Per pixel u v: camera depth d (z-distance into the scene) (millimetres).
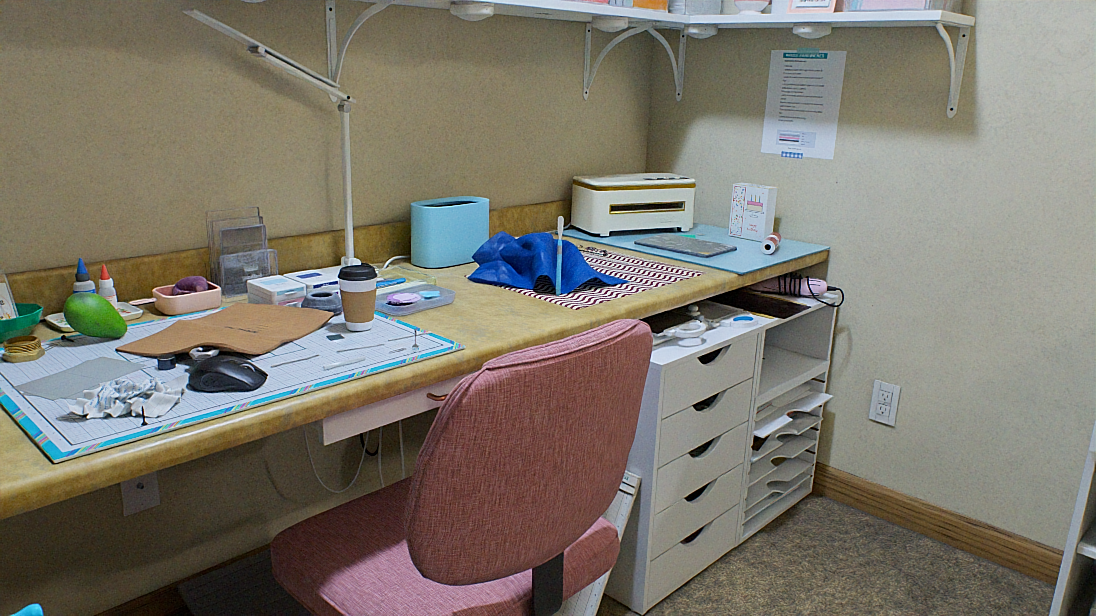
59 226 1439
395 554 1307
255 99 1646
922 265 2083
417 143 1958
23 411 1051
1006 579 2011
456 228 1882
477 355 1353
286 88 1689
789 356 2297
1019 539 2033
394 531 1371
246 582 1742
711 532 1985
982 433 2055
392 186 1933
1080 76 1779
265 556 1814
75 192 1446
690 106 2470
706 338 1831
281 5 1643
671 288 1775
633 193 2257
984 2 1880
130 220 1523
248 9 1597
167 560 1724
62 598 1583
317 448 1939
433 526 1044
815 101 2198
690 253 2072
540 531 1144
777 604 1887
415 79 1914
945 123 1984
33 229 1411
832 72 2152
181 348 1278
